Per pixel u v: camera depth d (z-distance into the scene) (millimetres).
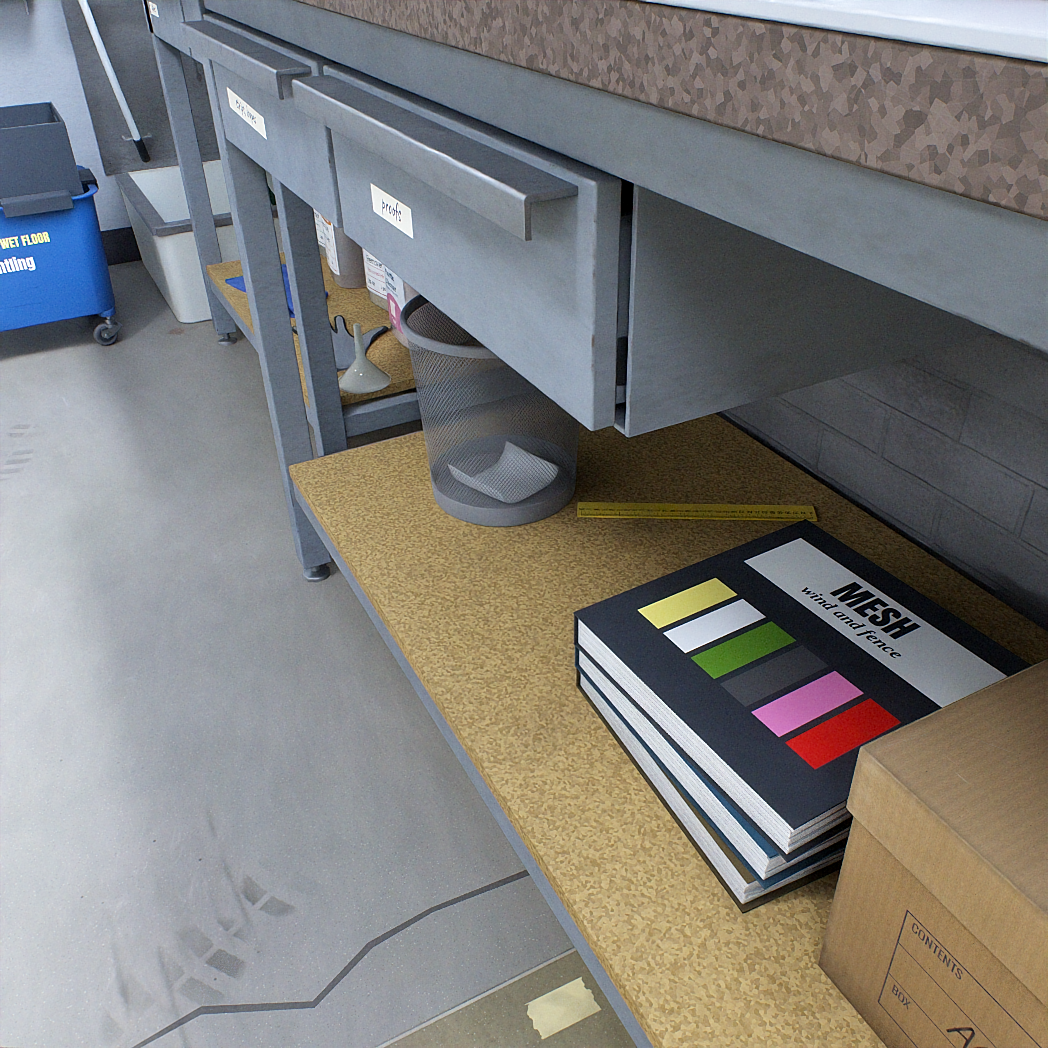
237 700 1337
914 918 634
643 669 868
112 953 1026
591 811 889
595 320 498
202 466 1875
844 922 708
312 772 1226
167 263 2383
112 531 1694
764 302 537
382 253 764
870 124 257
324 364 1568
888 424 1239
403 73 642
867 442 1281
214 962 1014
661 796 899
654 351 518
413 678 1100
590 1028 946
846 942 713
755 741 793
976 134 230
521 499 1256
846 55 257
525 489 1341
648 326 508
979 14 233
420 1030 949
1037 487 1067
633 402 528
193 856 1125
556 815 886
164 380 2203
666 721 850
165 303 2606
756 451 1426
